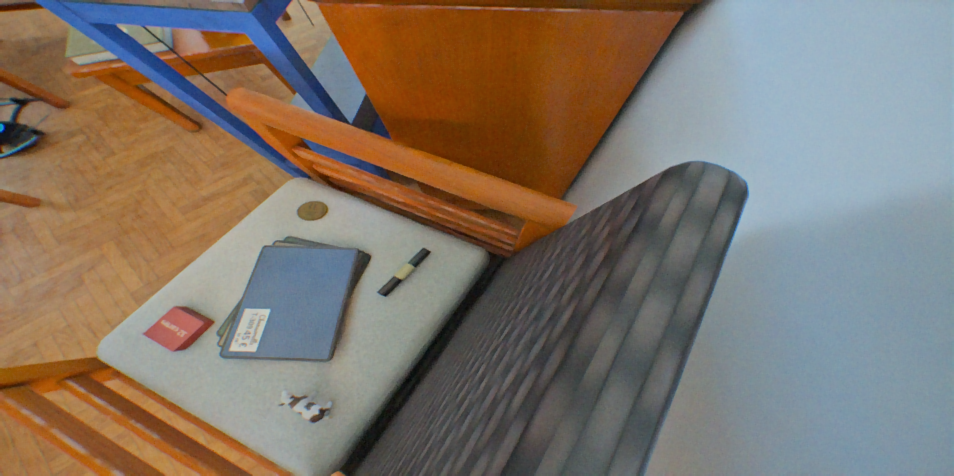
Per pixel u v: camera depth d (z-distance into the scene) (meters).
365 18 0.338
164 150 1.076
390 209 0.616
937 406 0.133
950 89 0.135
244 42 0.855
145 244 0.922
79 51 0.790
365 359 0.402
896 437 0.146
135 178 1.024
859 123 0.168
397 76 0.422
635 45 0.361
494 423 0.113
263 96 0.393
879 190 0.158
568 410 0.086
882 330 0.153
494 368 0.157
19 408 0.322
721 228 0.111
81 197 0.991
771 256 0.216
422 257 0.446
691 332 0.097
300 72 0.520
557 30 0.345
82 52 0.789
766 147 0.225
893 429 0.147
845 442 0.166
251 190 1.007
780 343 0.206
